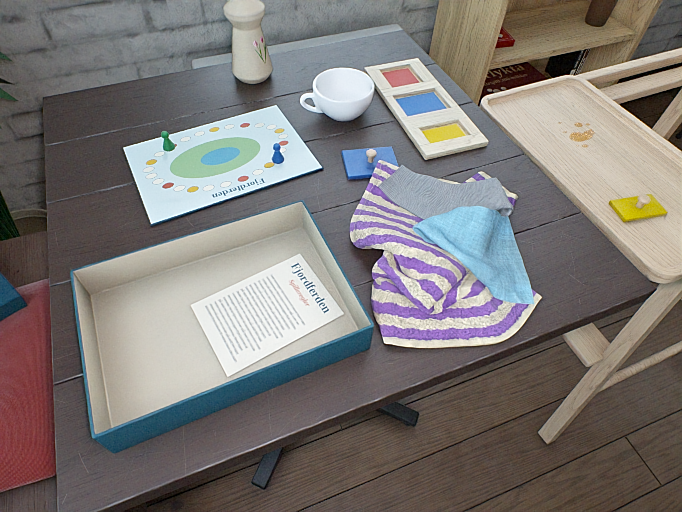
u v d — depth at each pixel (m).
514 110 0.823
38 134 1.285
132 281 0.566
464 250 0.574
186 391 0.484
